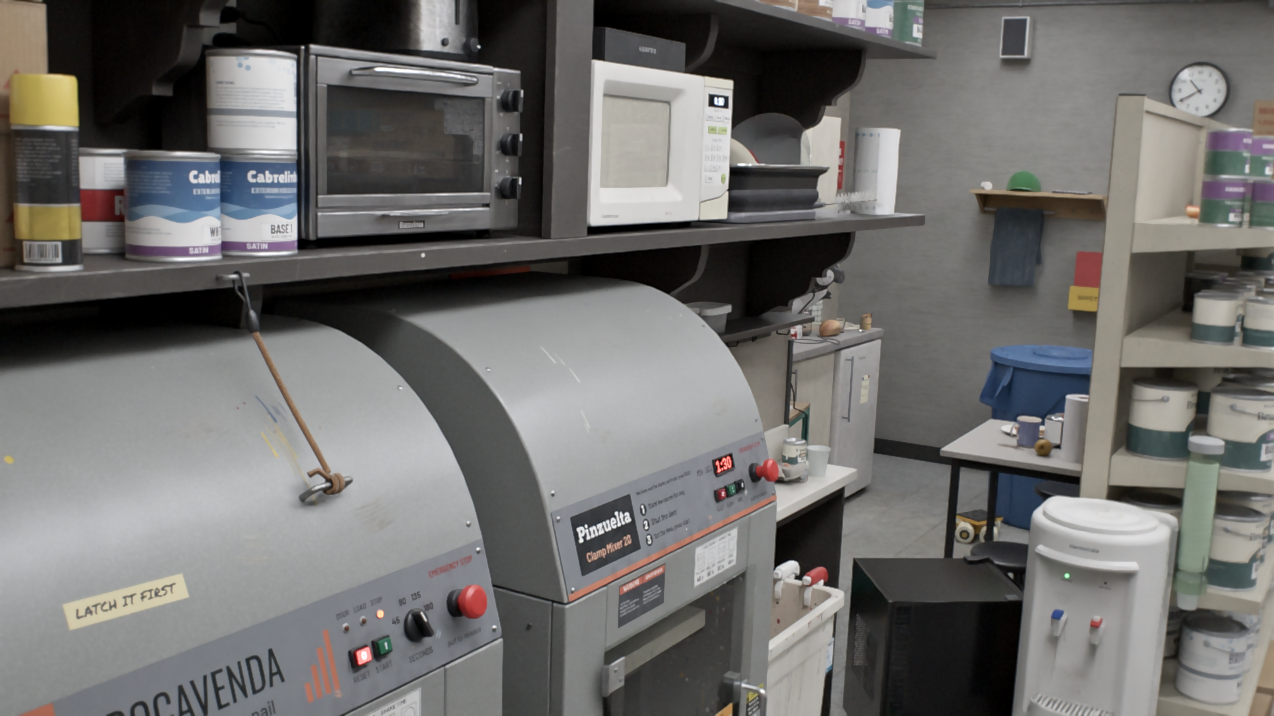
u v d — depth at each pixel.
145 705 1.161
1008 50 6.979
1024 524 6.262
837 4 2.949
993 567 3.963
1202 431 3.681
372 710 1.402
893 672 3.666
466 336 1.819
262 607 1.295
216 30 1.867
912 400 7.645
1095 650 3.064
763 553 2.265
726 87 2.456
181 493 1.273
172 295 1.671
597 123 2.073
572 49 1.973
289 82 1.510
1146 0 6.649
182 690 1.197
